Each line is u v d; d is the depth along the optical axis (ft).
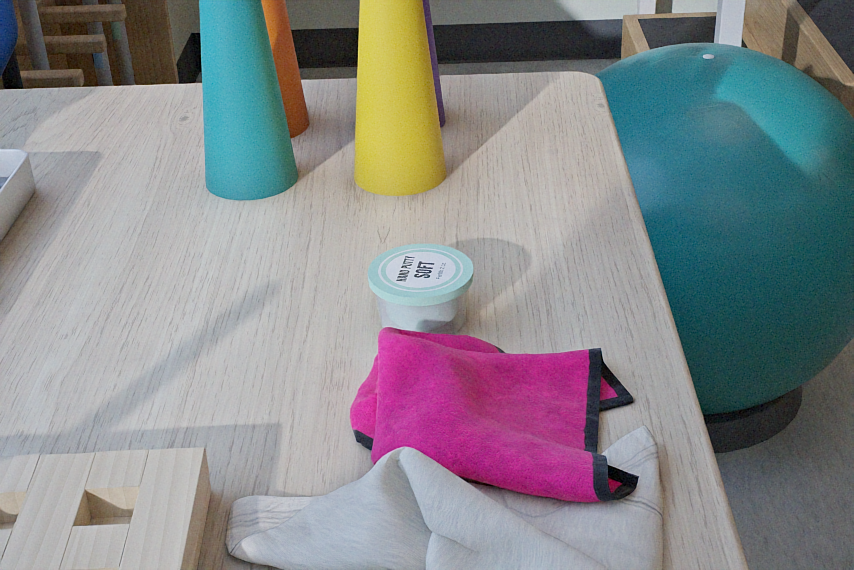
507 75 3.827
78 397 2.464
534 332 2.603
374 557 1.933
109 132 3.568
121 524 1.996
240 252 2.941
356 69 10.466
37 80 5.051
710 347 5.339
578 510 2.089
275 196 3.183
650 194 5.239
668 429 2.309
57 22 5.775
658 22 9.716
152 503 2.037
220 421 2.380
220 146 3.121
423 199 3.139
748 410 6.025
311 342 2.602
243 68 3.023
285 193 3.196
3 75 4.833
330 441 2.316
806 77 5.646
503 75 3.828
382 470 2.020
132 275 2.867
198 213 3.119
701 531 2.073
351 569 1.948
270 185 3.171
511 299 2.718
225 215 3.104
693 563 2.011
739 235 5.158
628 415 2.350
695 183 5.188
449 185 3.200
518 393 2.359
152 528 1.985
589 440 2.268
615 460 2.199
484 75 3.834
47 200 3.212
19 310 2.754
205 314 2.711
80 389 2.488
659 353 2.521
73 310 2.745
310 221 3.060
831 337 5.498
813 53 7.872
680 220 5.187
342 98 3.719
